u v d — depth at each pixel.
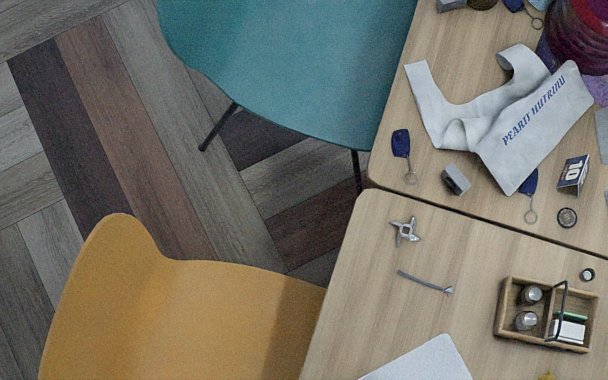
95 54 2.473
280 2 2.016
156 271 1.805
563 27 1.590
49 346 1.468
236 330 1.836
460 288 1.561
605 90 1.650
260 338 1.829
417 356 1.531
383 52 1.979
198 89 2.446
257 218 2.358
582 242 1.580
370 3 2.003
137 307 1.780
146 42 2.481
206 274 1.854
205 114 2.428
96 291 1.590
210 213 2.361
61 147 2.407
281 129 2.417
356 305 1.554
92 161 2.397
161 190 2.377
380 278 1.565
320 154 2.400
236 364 1.820
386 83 1.964
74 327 1.541
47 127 2.421
